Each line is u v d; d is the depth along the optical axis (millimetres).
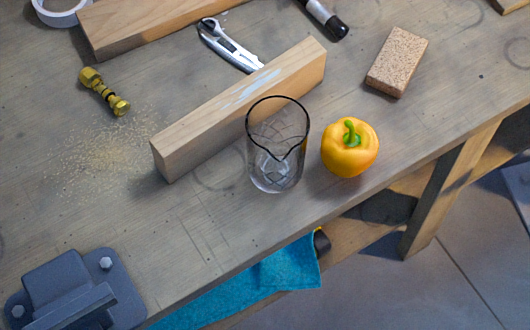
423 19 1259
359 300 1965
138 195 1108
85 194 1108
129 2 1220
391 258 2018
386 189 1859
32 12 1256
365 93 1192
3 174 1121
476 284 1988
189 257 1066
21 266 1057
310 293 1972
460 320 1944
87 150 1140
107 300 903
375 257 2019
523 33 1249
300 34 1242
